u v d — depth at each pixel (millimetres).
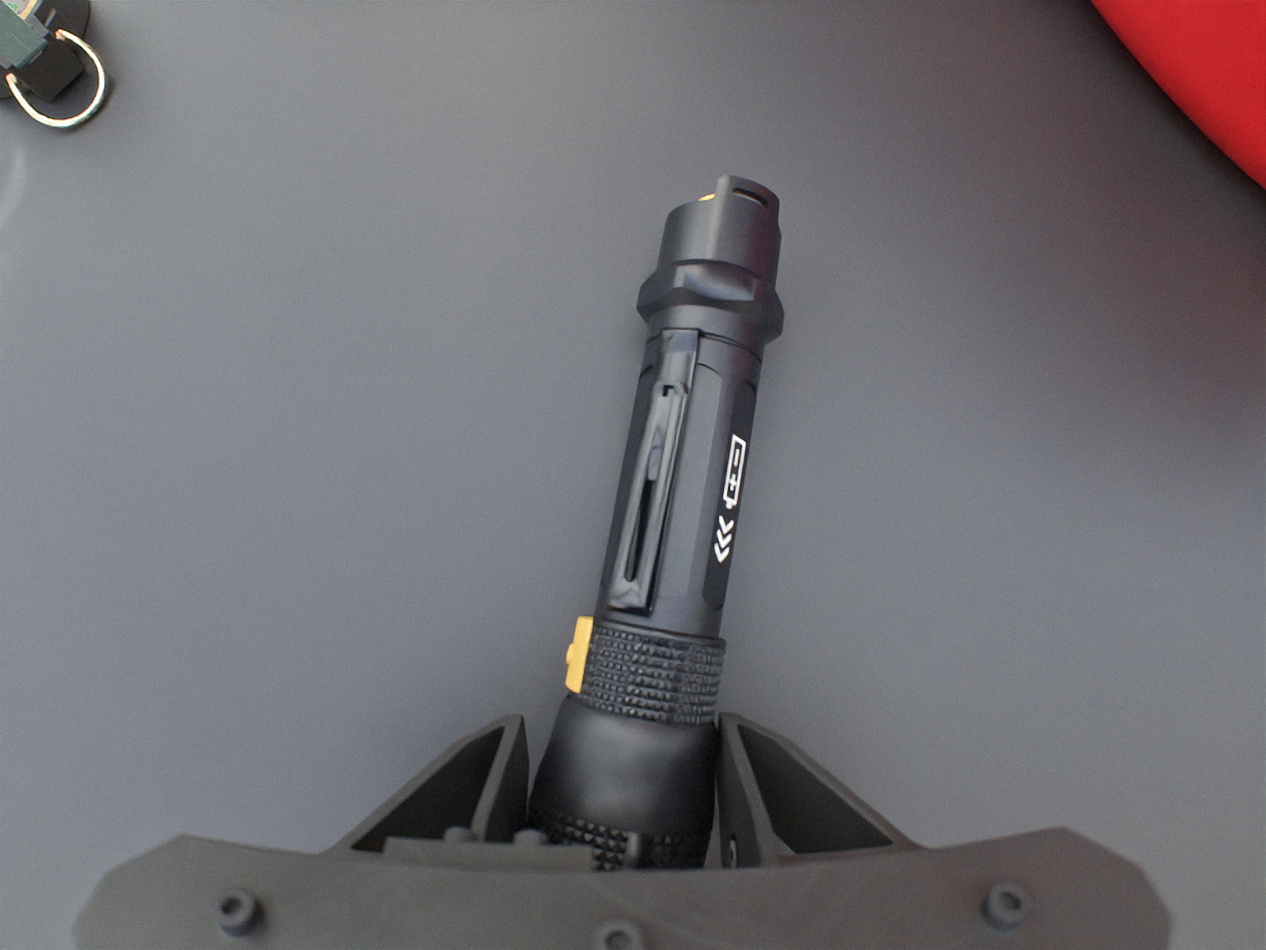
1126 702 152
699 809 122
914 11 179
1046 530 158
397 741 151
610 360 163
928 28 178
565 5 178
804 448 161
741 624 155
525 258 167
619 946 57
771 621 155
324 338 164
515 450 160
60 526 157
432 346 164
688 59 175
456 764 119
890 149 172
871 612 155
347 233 168
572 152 171
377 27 177
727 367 136
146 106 175
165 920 56
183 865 62
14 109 176
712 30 177
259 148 172
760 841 91
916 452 161
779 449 160
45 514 158
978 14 180
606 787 118
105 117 175
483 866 69
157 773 149
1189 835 147
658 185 169
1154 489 160
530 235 167
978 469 160
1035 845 64
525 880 64
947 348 164
